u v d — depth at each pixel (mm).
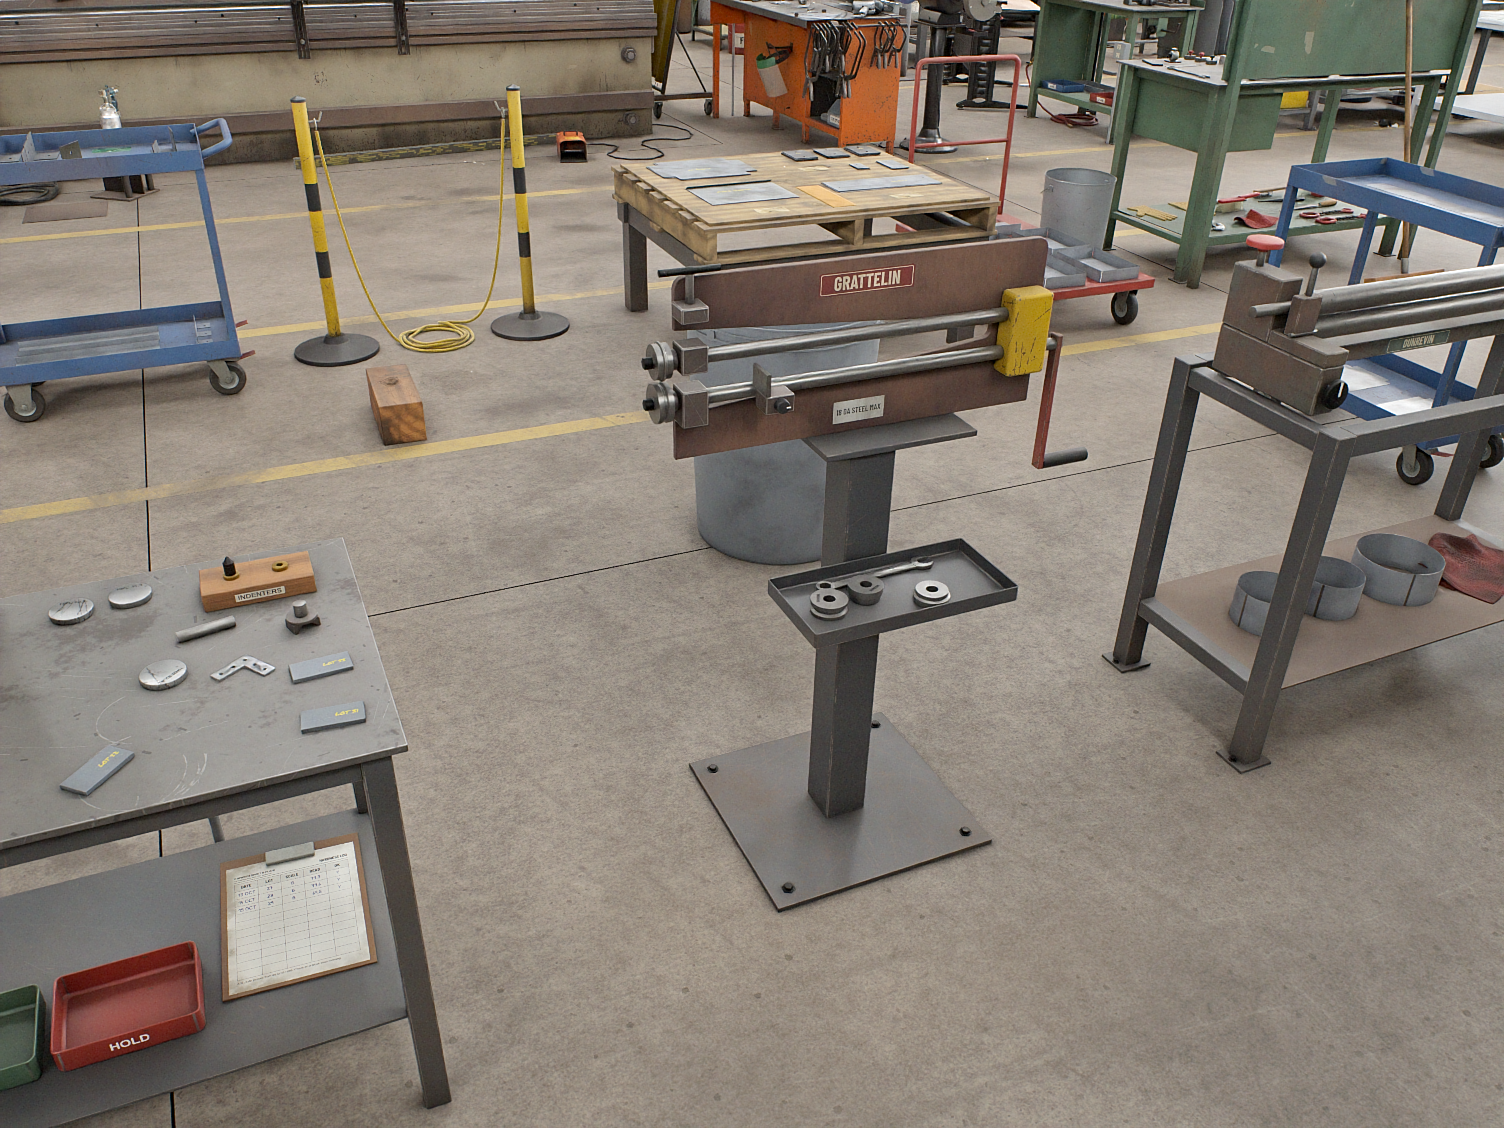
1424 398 4153
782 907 2284
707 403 1927
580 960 2178
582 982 2136
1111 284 4970
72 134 4092
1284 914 2311
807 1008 2100
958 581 2177
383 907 2004
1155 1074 1999
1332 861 2436
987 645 3075
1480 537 3213
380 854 1629
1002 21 14591
